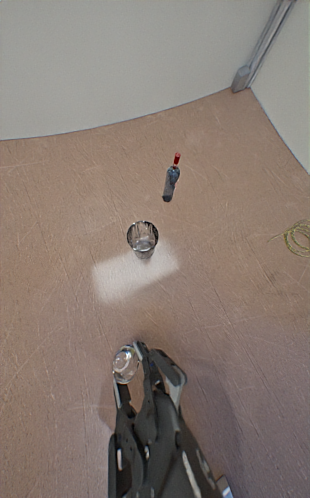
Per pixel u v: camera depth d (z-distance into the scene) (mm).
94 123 473
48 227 389
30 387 307
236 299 379
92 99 426
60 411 301
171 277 380
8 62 348
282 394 337
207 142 506
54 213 400
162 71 441
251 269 403
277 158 506
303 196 475
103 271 371
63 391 308
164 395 160
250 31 478
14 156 433
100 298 354
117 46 375
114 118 483
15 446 291
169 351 337
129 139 484
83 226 397
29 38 335
